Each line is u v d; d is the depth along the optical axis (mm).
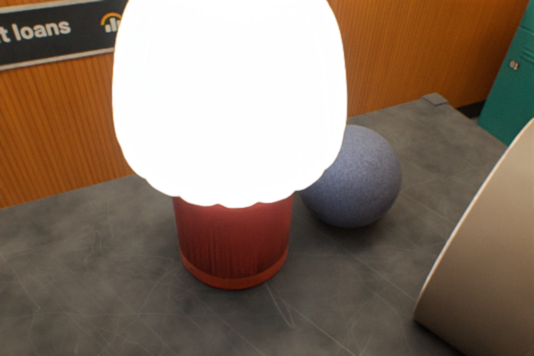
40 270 391
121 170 1380
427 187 490
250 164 251
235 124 237
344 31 1422
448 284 305
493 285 285
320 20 247
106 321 357
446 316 318
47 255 404
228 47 223
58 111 1172
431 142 553
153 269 396
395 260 413
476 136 566
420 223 450
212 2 229
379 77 1626
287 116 243
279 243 370
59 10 1017
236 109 233
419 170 512
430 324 342
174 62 230
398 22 1499
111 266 397
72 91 1154
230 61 224
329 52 253
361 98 1654
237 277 370
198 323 359
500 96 1597
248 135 241
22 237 418
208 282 381
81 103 1186
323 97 256
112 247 413
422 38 1597
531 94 1488
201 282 388
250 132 241
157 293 378
